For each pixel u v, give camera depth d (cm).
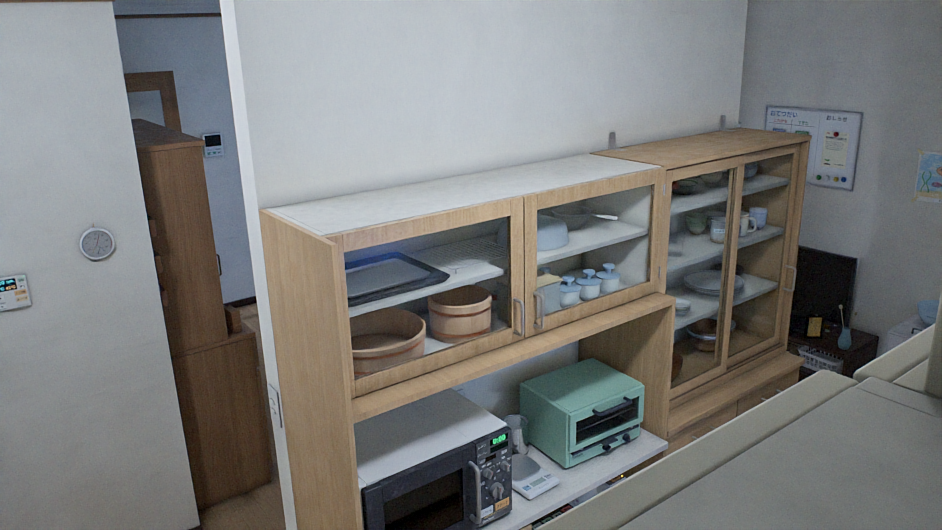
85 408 312.3
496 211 203.7
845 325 441.0
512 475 243.7
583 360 296.1
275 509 378.6
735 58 316.4
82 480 318.5
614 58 271.7
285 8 193.3
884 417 28.5
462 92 233.9
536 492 236.6
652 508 23.7
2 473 298.0
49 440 306.3
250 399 382.6
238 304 659.7
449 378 199.1
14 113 272.0
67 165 286.8
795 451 26.5
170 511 346.9
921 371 32.1
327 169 211.6
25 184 279.5
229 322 375.0
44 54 273.4
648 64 283.7
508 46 240.8
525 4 241.0
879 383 31.2
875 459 25.9
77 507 319.8
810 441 27.1
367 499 192.1
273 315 209.4
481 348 212.3
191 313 352.9
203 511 378.3
